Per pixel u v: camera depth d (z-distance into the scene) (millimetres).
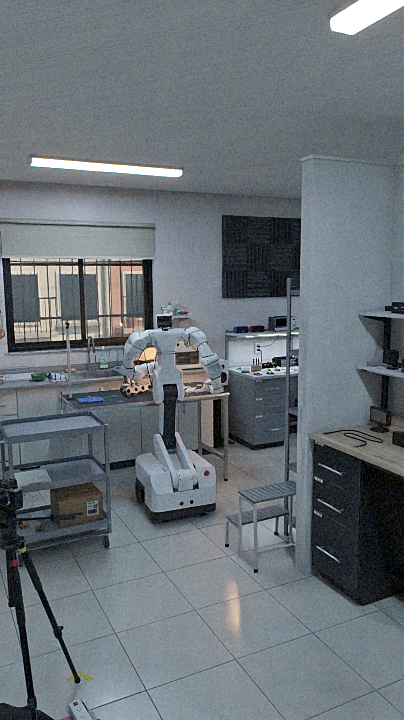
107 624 2993
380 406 3568
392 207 3396
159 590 3313
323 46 2229
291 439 6365
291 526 3830
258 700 2450
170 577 3455
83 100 2875
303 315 3286
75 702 2396
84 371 5599
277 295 6567
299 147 3954
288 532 4050
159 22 2008
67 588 3344
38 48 2226
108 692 2505
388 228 3404
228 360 6351
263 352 6624
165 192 5838
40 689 2528
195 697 2471
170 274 5982
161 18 1977
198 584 3374
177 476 4309
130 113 3106
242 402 6069
